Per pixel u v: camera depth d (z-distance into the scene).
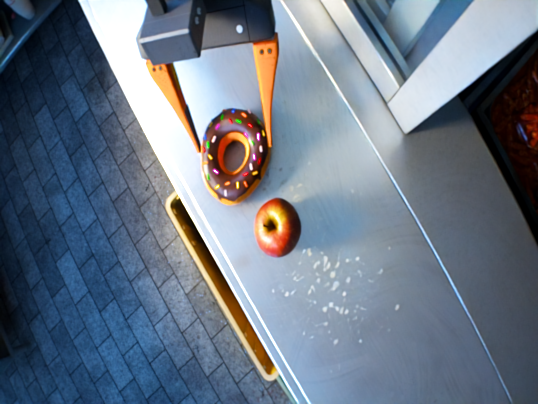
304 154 0.402
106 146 1.337
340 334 0.386
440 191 0.399
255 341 0.922
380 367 0.383
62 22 1.382
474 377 0.381
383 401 0.380
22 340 1.273
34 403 1.252
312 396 0.380
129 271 1.299
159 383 1.266
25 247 1.304
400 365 0.383
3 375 1.258
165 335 1.281
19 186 1.324
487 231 0.395
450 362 0.383
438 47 0.266
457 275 0.391
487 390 0.380
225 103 0.406
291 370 0.383
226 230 0.395
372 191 0.399
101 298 1.290
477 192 0.399
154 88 0.408
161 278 1.297
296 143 0.403
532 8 0.164
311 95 0.407
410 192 0.399
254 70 0.410
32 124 1.345
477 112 0.477
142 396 1.262
